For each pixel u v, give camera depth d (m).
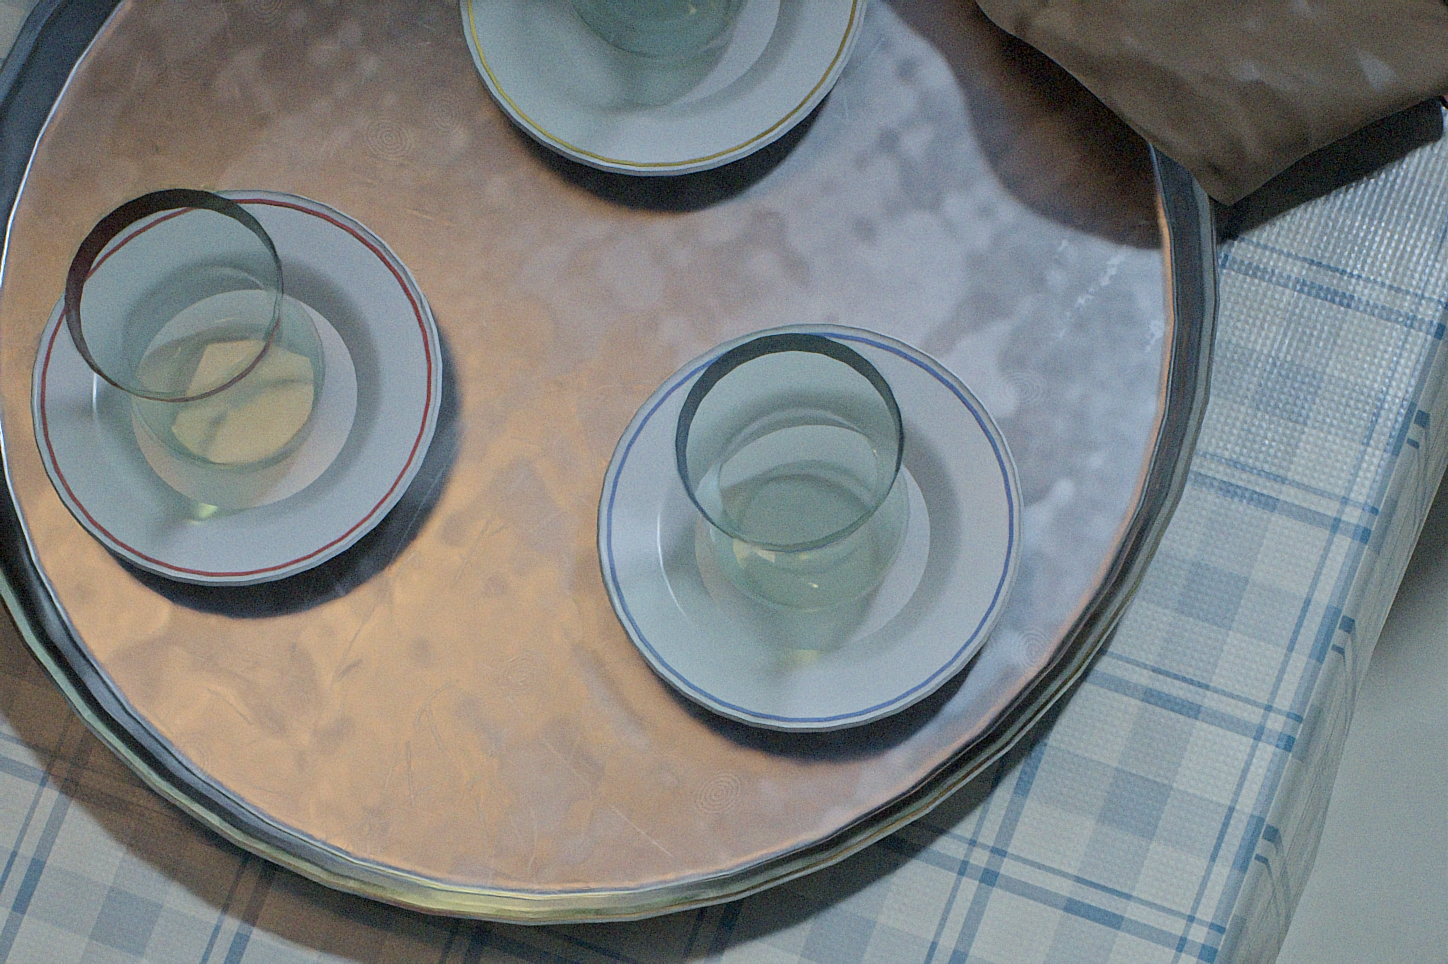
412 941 1.009
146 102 1.055
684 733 1.008
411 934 1.009
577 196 1.038
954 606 0.992
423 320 1.018
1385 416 1.008
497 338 1.033
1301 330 1.015
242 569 1.011
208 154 1.050
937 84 1.034
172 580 1.030
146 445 1.031
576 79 1.034
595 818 1.007
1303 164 1.023
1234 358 1.015
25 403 1.043
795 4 1.030
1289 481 1.008
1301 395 1.011
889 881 0.999
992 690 1.002
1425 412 1.010
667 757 1.008
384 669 1.019
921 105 1.033
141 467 1.027
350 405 1.027
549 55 1.034
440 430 1.030
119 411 1.030
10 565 1.018
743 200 1.033
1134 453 1.010
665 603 1.000
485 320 1.034
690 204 1.034
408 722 1.016
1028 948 0.992
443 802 1.011
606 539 1.002
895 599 1.003
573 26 1.040
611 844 1.005
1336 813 1.289
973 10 1.036
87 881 1.020
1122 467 1.010
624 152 1.022
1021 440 1.014
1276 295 1.017
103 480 1.021
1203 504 1.009
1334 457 1.008
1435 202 1.017
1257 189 1.023
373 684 1.019
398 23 1.052
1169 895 0.991
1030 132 1.029
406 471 1.011
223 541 1.014
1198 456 1.011
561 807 1.008
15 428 1.042
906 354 1.003
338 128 1.048
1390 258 1.016
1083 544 1.007
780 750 1.005
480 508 1.025
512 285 1.035
